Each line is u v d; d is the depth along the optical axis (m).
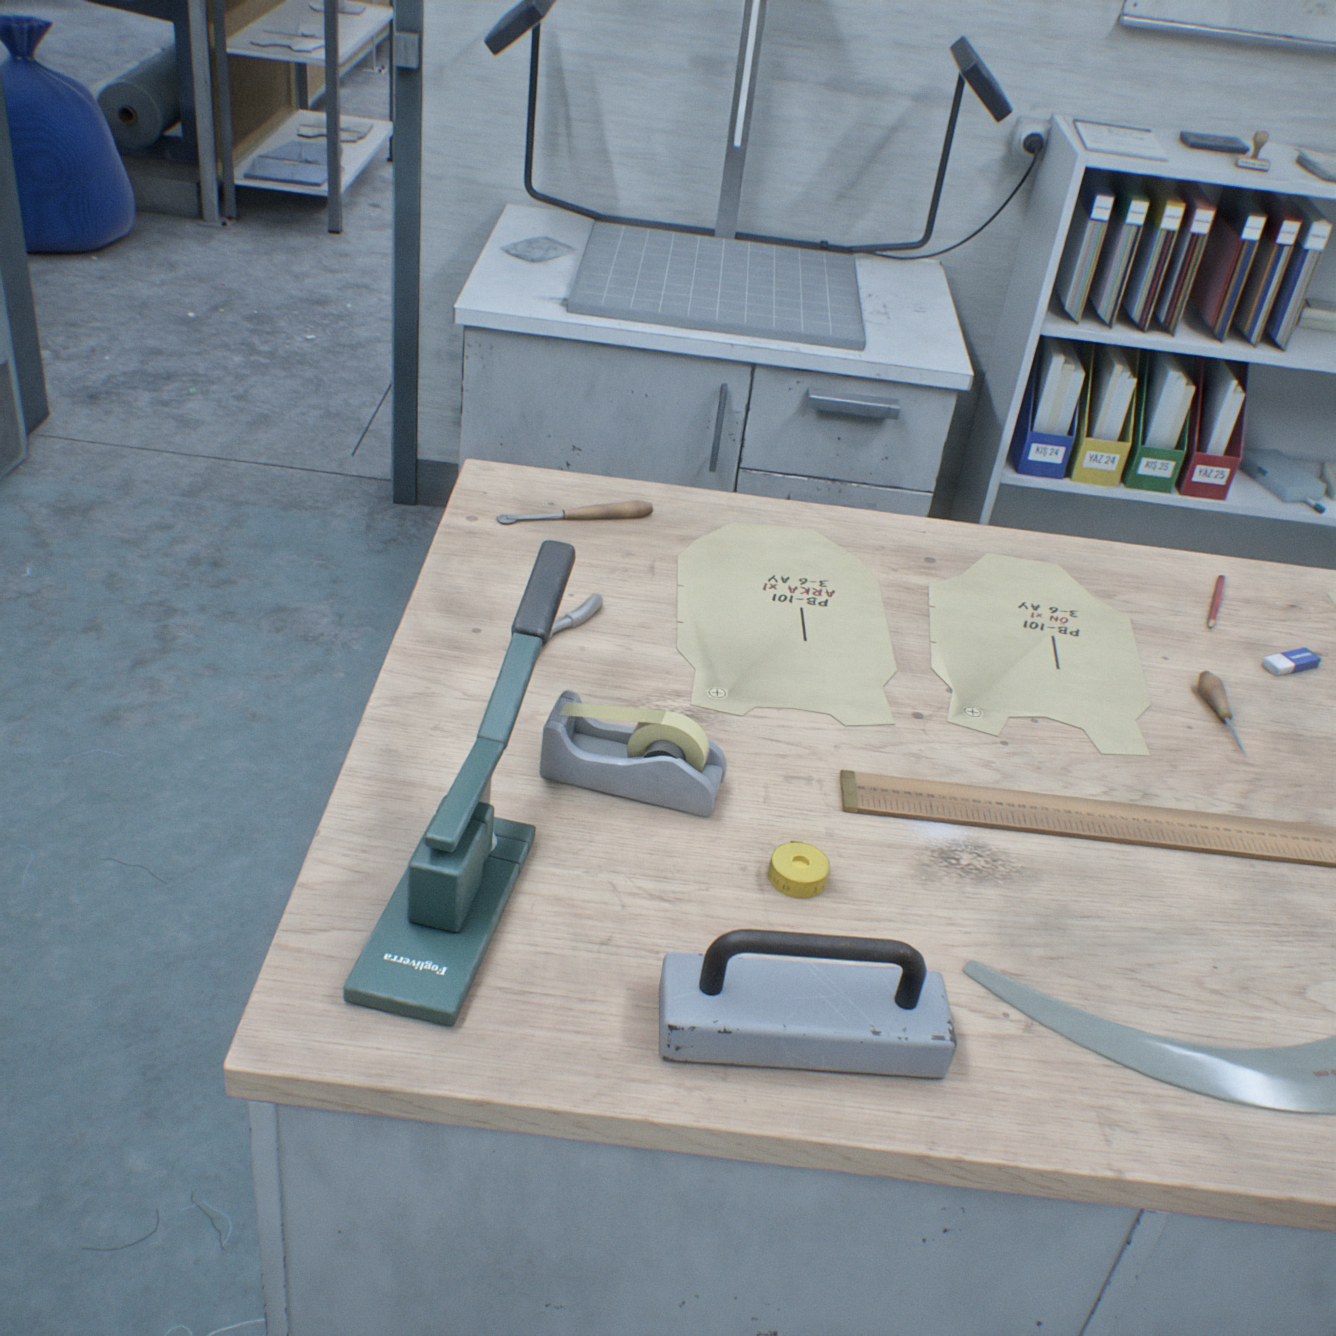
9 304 3.287
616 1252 1.039
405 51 2.800
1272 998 1.105
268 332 4.126
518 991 1.026
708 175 2.940
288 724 2.679
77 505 3.233
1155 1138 0.983
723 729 1.308
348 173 4.949
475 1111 0.954
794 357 2.497
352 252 4.726
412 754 1.229
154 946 2.203
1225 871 1.223
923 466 2.615
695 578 1.518
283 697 2.745
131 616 2.906
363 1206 1.026
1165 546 3.330
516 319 2.488
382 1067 0.959
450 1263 1.059
